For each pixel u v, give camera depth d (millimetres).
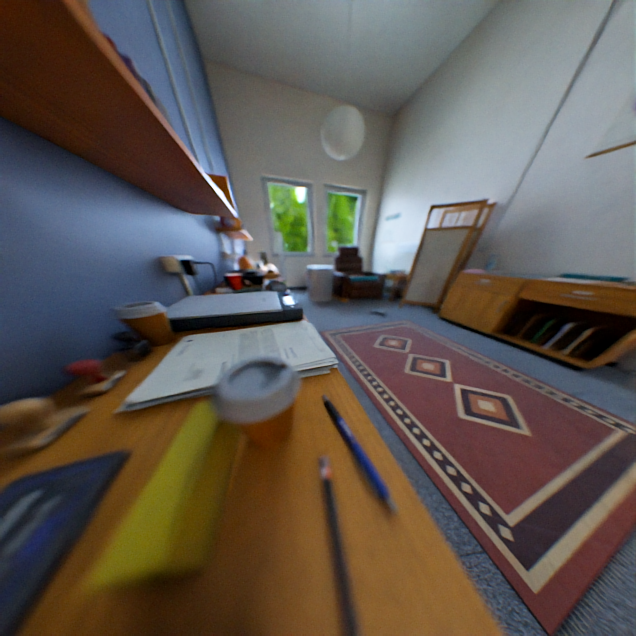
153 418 211
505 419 860
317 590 105
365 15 1636
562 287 1209
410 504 141
